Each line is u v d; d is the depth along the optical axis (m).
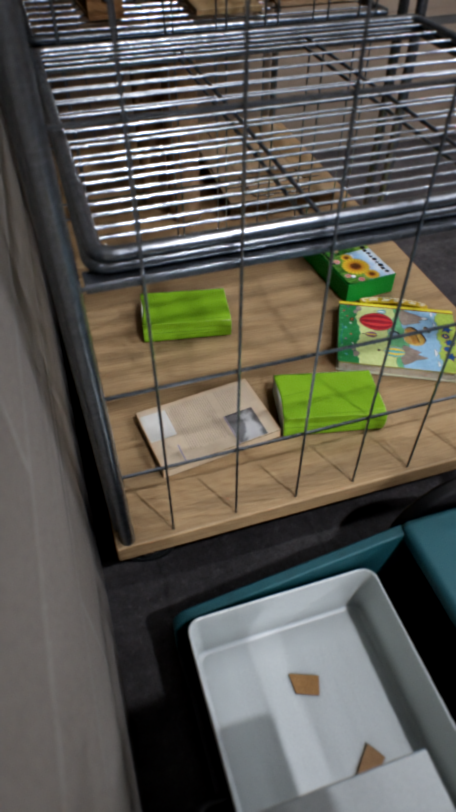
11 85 0.411
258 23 1.152
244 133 0.491
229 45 1.056
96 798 0.394
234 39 1.045
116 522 0.835
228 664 0.855
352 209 0.604
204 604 0.817
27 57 0.404
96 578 0.838
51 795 0.268
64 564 0.507
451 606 0.749
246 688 0.832
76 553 0.632
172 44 1.020
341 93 0.496
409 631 0.953
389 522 1.094
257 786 0.751
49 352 0.924
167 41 1.017
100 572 0.954
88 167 1.731
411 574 0.905
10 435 0.378
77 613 0.521
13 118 0.433
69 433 0.965
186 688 0.892
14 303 0.578
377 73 2.047
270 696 0.825
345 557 0.823
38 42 1.064
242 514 0.910
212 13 1.162
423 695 0.763
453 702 0.837
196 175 1.439
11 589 0.281
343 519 1.098
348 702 0.820
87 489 1.121
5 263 0.579
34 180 0.461
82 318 0.566
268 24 1.159
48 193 0.469
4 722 0.219
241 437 0.993
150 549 0.893
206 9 1.155
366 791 0.497
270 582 0.819
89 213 0.600
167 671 0.909
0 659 0.233
